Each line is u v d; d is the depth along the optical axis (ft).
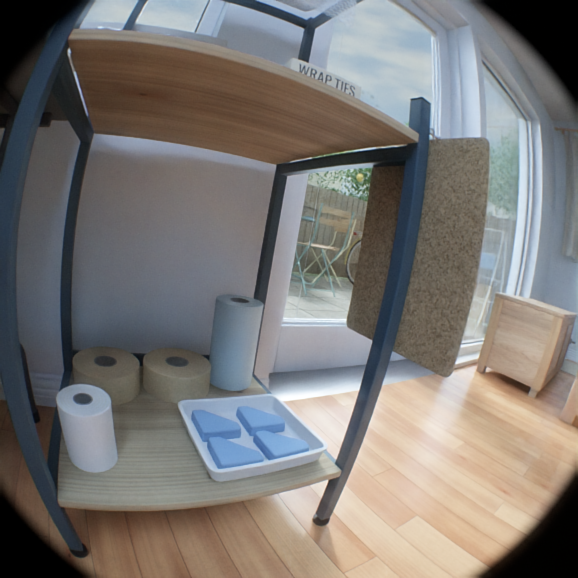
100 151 1.963
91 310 2.212
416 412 3.386
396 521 1.663
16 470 1.220
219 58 0.797
